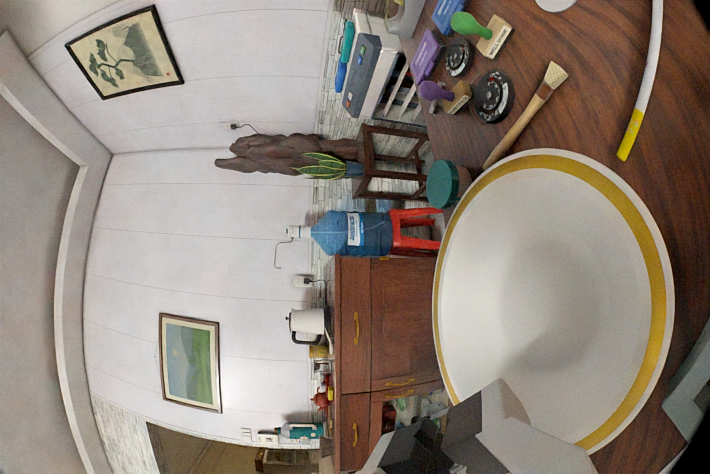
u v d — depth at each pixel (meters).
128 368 1.103
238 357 1.302
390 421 1.145
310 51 0.970
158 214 1.497
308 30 0.853
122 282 1.297
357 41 0.650
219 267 1.463
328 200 1.706
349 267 1.133
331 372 1.066
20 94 0.394
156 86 1.005
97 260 1.294
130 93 0.985
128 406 0.987
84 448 0.514
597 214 0.076
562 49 0.103
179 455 2.049
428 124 0.369
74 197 1.166
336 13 0.769
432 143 0.359
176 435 2.229
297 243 1.586
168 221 1.496
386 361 1.019
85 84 0.788
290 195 1.681
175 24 0.691
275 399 1.245
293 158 1.501
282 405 1.237
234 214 1.585
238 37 0.848
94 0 0.368
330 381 1.088
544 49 0.122
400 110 0.920
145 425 0.966
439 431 1.014
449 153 0.311
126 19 0.552
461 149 0.281
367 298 1.098
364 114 0.922
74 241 1.135
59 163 1.031
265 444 1.084
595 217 0.079
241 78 1.099
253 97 1.250
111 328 1.167
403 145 1.736
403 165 1.888
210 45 0.859
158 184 1.564
